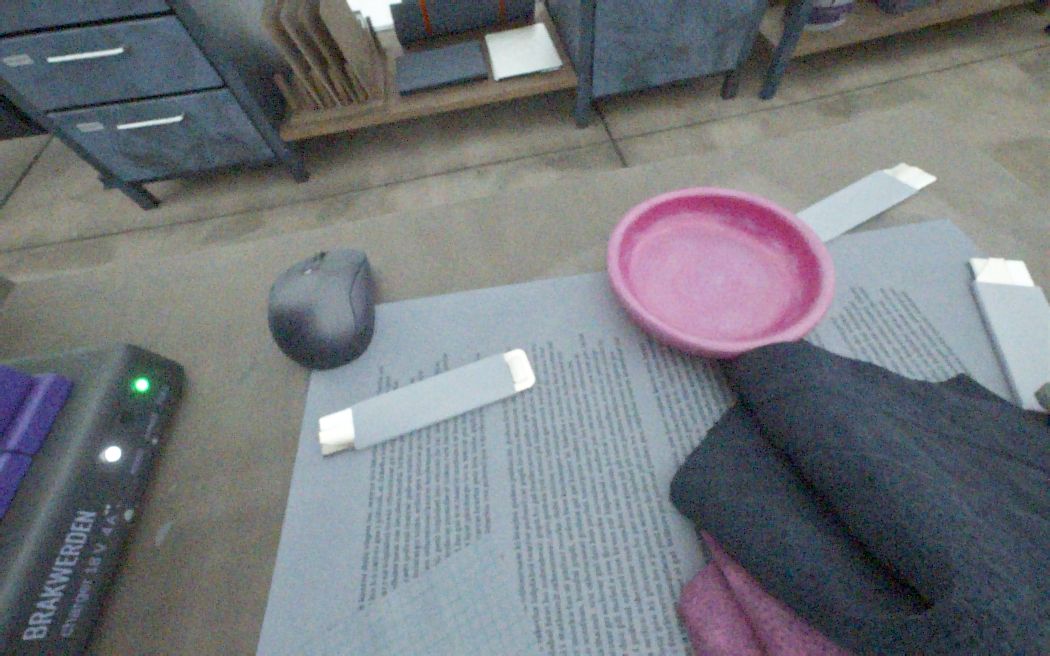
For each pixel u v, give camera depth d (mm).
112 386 220
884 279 257
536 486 212
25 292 322
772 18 1754
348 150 1860
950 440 165
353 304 247
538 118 1850
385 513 212
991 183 289
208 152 1586
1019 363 219
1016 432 173
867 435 158
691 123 1734
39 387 203
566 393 237
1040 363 218
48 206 1824
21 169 1986
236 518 219
